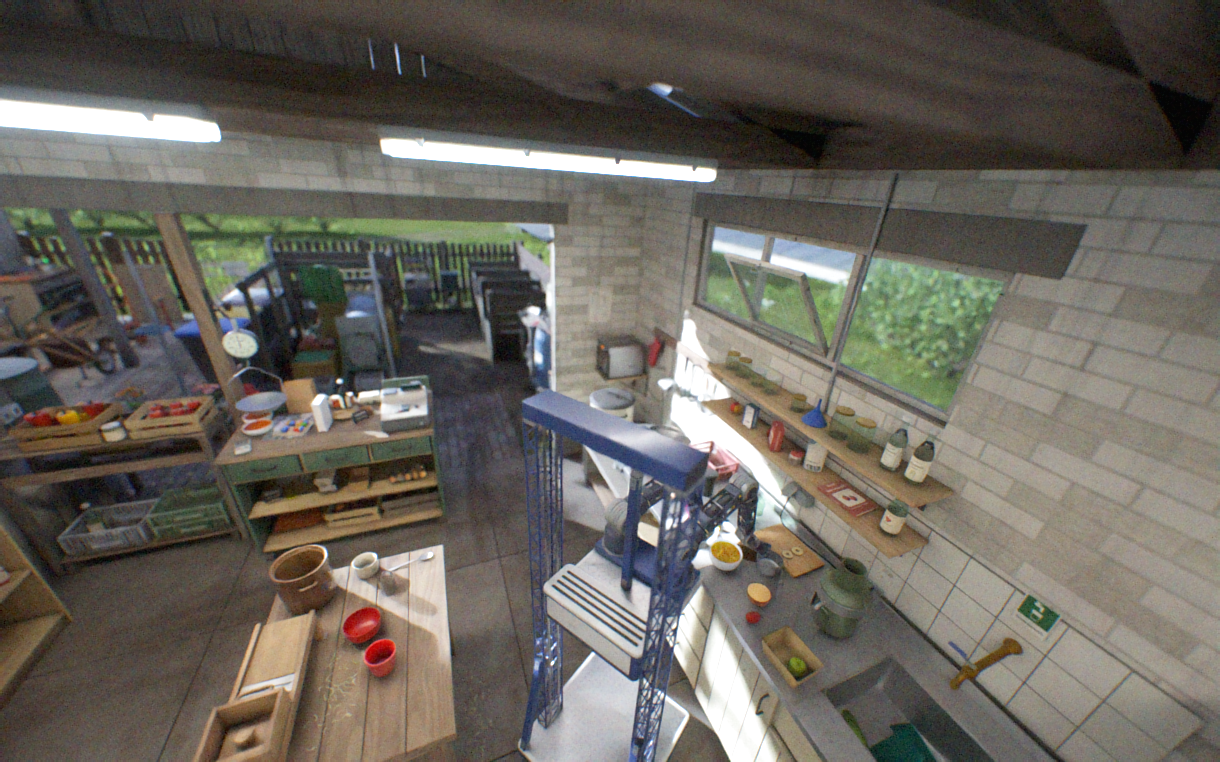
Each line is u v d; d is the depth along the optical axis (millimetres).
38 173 2297
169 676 2345
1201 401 1093
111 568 2922
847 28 592
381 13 408
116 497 3522
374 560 2112
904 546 1728
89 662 2385
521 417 5112
